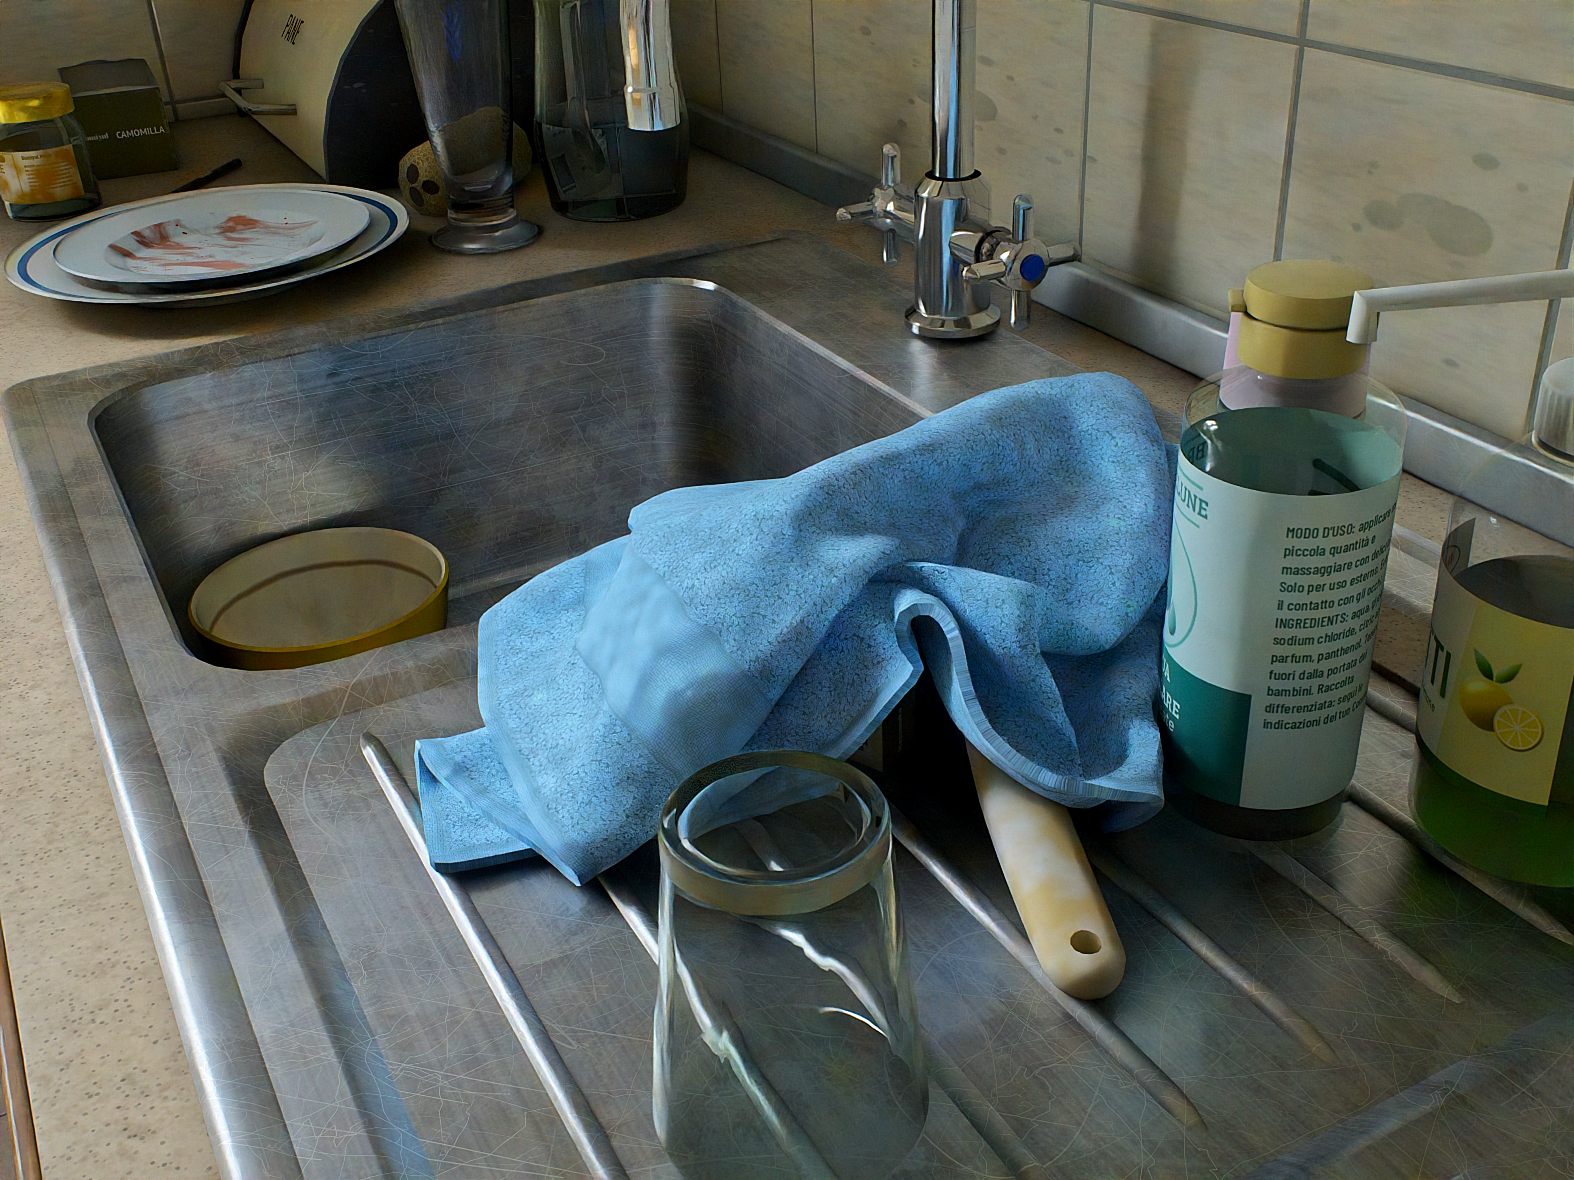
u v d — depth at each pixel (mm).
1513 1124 396
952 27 811
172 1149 410
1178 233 831
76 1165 407
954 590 513
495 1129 416
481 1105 424
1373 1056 425
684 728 505
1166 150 822
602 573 620
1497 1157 387
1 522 736
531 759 529
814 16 1101
